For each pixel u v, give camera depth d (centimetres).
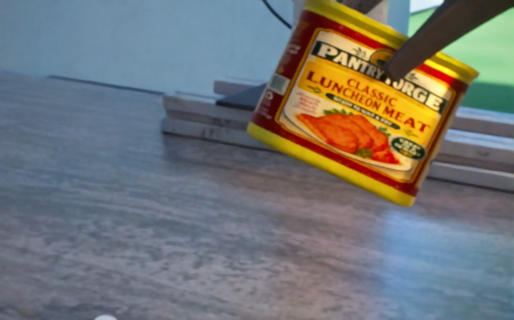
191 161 110.3
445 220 96.4
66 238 86.9
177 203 97.0
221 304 75.9
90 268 81.0
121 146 114.4
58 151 111.2
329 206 98.5
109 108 130.6
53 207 94.1
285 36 388.1
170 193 99.7
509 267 85.9
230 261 83.9
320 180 106.3
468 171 107.2
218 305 75.7
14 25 258.3
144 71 311.0
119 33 297.0
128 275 80.1
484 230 94.3
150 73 314.0
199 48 336.2
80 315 72.8
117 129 121.1
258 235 90.0
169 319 73.0
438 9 60.0
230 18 350.5
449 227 94.6
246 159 112.1
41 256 82.8
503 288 81.6
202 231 90.2
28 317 72.1
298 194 101.5
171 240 87.7
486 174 106.5
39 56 268.4
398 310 76.5
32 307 73.7
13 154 109.2
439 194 103.9
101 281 78.7
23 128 119.3
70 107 130.0
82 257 83.1
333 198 100.9
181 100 119.0
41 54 268.9
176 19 321.7
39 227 89.0
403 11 486.8
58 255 83.2
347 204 99.4
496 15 60.4
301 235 90.6
